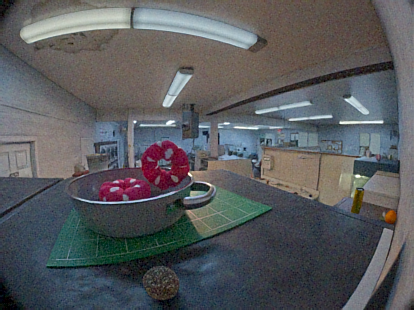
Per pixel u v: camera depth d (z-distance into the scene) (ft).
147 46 4.699
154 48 4.921
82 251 0.482
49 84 4.758
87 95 8.879
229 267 0.551
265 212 1.067
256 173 29.151
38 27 1.406
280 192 1.503
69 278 0.304
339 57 4.248
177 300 0.369
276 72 7.144
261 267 0.534
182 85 8.532
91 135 12.553
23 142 3.331
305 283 0.394
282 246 0.661
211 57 5.996
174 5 2.833
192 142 41.267
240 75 7.969
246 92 10.539
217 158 17.779
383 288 0.301
